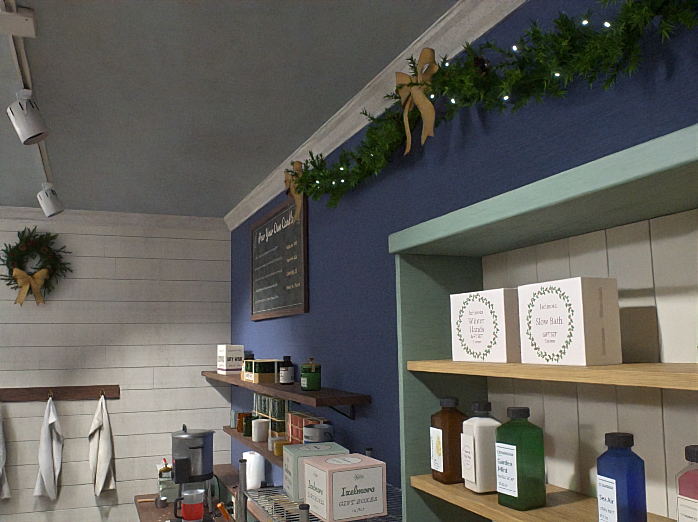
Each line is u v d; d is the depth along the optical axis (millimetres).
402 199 1941
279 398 2887
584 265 1169
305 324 2769
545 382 1259
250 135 2542
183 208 3898
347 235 2347
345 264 2357
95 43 1715
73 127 2385
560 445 1211
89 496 3746
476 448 1168
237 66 1895
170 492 3669
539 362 1062
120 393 3892
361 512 1502
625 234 1079
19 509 3586
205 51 1789
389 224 2020
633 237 1062
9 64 1821
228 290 4244
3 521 3544
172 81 1990
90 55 1787
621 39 1008
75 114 2249
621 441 871
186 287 4135
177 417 4011
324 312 2551
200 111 2260
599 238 1135
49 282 3756
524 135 1396
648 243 1032
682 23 948
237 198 3659
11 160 2785
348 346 2306
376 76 1989
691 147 692
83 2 1501
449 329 1424
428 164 1796
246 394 3753
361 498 1507
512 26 1445
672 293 985
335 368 2420
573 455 1177
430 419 1377
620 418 1074
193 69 1906
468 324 1261
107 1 1502
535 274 1299
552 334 1032
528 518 1001
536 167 1355
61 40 1689
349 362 2293
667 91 1040
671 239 989
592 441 1133
